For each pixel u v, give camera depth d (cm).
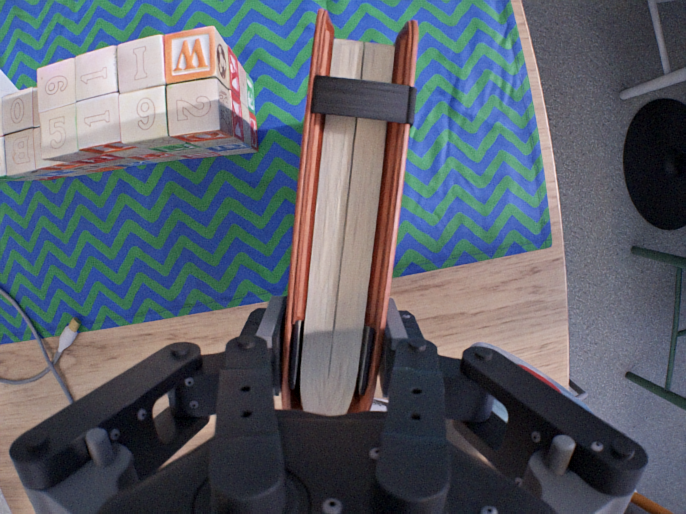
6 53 31.4
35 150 24.2
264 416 7.6
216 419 7.4
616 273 112.0
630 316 114.3
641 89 93.7
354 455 7.4
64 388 36.0
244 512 5.4
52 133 21.2
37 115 23.9
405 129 12.0
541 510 5.8
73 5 31.0
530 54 32.6
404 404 8.1
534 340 36.5
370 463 7.2
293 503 6.1
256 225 34.4
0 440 37.7
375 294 13.2
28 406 37.0
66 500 6.1
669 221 108.9
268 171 33.8
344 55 12.4
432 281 35.4
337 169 12.9
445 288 35.6
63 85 20.8
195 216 34.2
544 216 34.7
